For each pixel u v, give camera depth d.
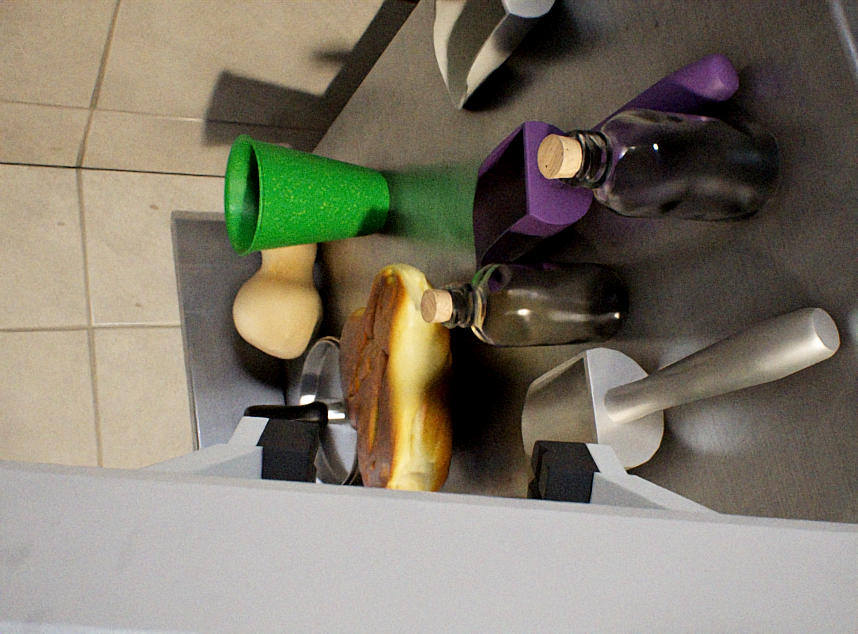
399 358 0.504
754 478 0.347
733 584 0.098
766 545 0.108
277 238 0.585
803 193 0.324
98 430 0.764
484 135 0.514
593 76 0.426
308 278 0.725
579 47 0.435
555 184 0.411
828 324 0.303
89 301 0.796
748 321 0.347
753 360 0.314
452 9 0.499
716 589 0.097
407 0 0.678
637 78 0.399
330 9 0.668
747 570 0.102
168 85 0.727
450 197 0.550
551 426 0.457
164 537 0.097
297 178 0.577
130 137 0.794
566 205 0.415
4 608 0.081
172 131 0.798
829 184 0.314
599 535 0.107
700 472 0.372
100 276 0.807
